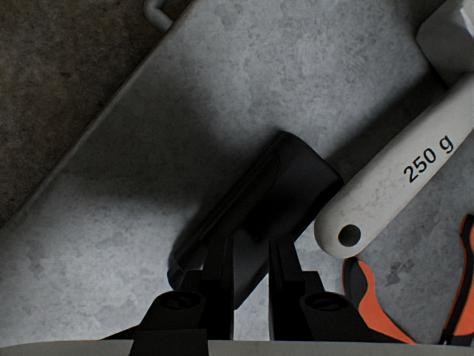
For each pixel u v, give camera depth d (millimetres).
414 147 190
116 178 211
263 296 236
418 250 251
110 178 210
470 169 249
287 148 199
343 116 229
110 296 220
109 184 211
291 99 222
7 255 207
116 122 207
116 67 1038
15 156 1025
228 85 214
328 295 112
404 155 189
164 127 211
